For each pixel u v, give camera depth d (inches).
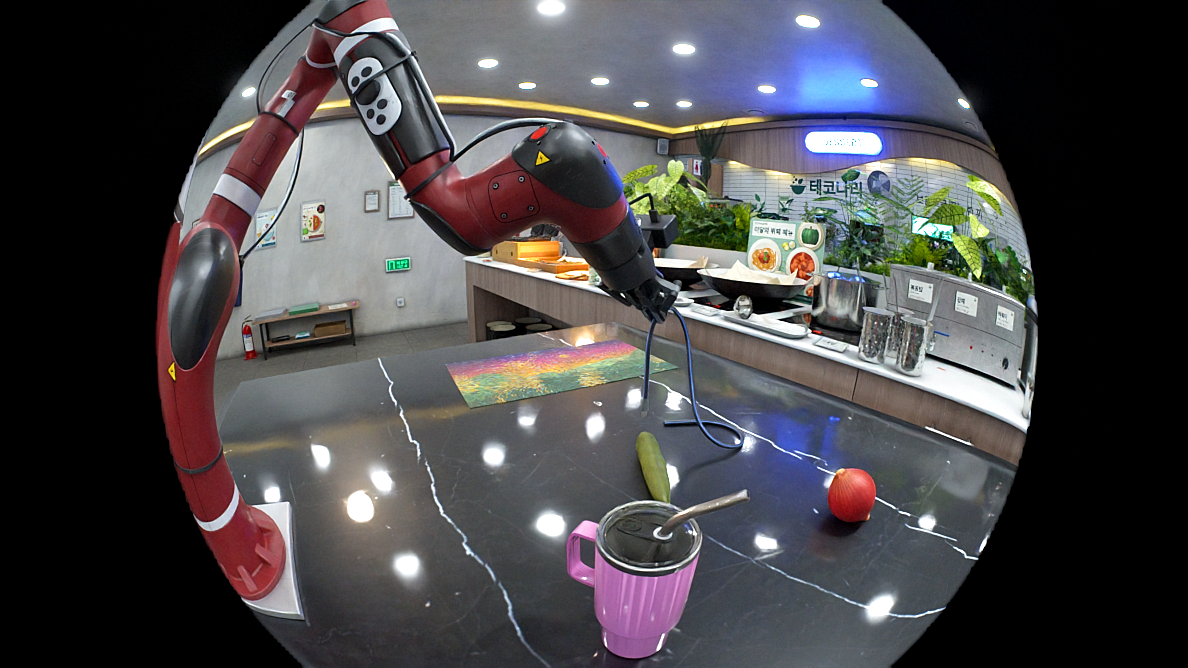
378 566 14.15
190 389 7.72
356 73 12.36
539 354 44.24
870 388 33.97
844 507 16.21
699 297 66.54
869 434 25.81
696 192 89.09
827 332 45.97
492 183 15.22
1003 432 19.13
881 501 17.99
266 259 133.17
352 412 28.53
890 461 21.81
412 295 179.43
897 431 25.63
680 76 135.43
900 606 9.95
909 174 124.73
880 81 89.28
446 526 17.71
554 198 15.37
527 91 158.89
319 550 13.93
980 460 18.29
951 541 12.23
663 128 228.27
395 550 15.42
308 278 148.22
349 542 15.14
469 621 12.23
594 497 20.87
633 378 38.03
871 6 41.58
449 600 13.14
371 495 19.11
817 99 131.31
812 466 22.71
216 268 9.09
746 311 51.07
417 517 18.03
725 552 16.36
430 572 14.52
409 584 13.56
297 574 11.79
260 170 14.35
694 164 202.64
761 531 17.51
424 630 11.29
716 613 12.85
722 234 81.28
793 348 41.69
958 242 38.74
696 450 25.56
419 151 14.65
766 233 70.60
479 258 137.26
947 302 32.46
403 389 33.74
